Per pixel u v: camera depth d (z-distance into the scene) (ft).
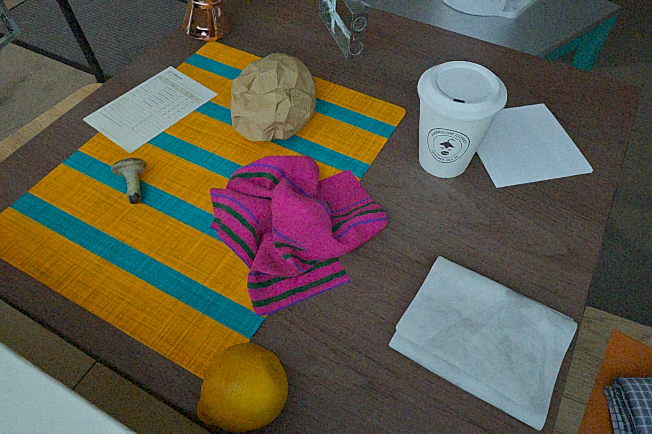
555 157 2.063
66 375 3.958
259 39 2.579
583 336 2.594
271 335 1.588
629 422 2.206
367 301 1.664
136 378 1.501
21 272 1.722
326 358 1.543
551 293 1.687
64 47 6.590
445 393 1.480
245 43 2.557
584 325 2.632
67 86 6.145
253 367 1.294
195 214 1.873
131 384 3.919
